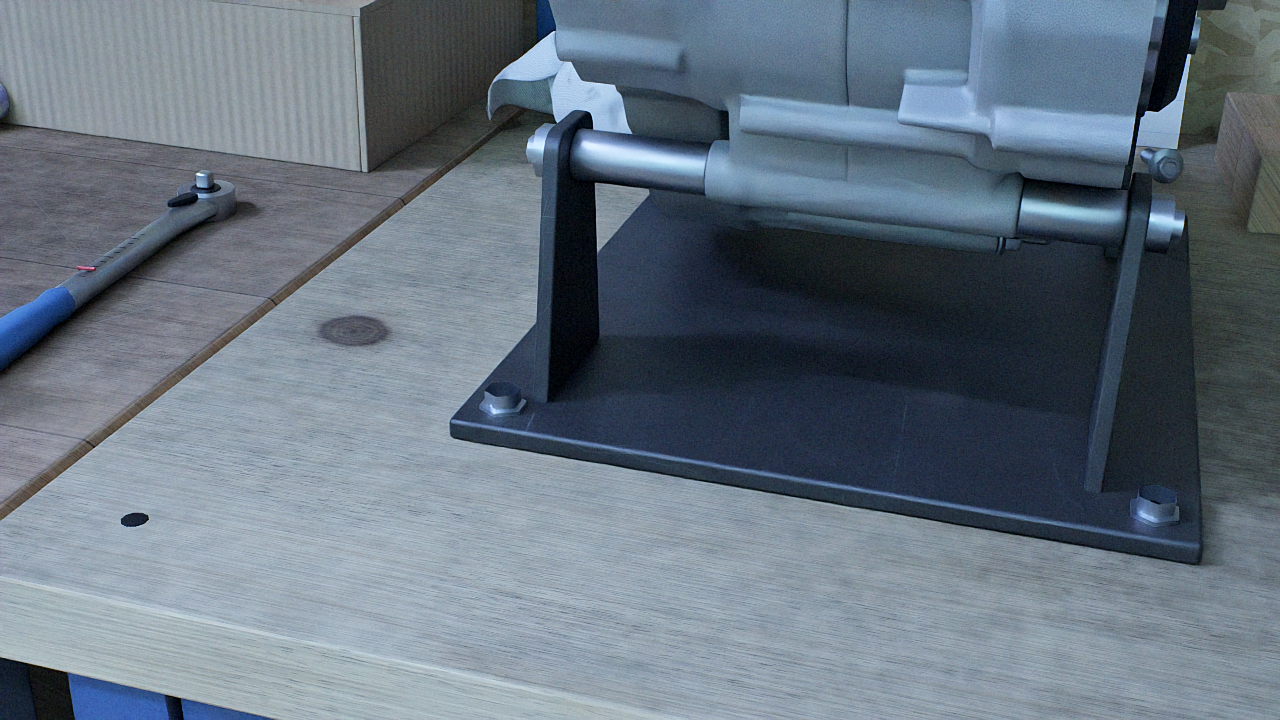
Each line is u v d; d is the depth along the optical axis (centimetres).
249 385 57.7
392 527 49.1
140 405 56.7
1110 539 48.6
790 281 65.8
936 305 63.9
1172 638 44.7
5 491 50.5
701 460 51.9
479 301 65.1
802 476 51.0
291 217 73.5
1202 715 41.6
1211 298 67.2
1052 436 53.9
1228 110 81.7
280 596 45.6
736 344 60.0
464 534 48.8
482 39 90.4
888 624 45.0
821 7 45.5
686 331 61.0
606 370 57.7
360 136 78.6
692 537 49.0
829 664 43.3
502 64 93.9
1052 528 49.0
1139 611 45.9
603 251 68.4
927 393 56.6
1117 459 52.5
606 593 46.1
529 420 54.1
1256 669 43.5
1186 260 69.0
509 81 85.5
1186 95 88.7
